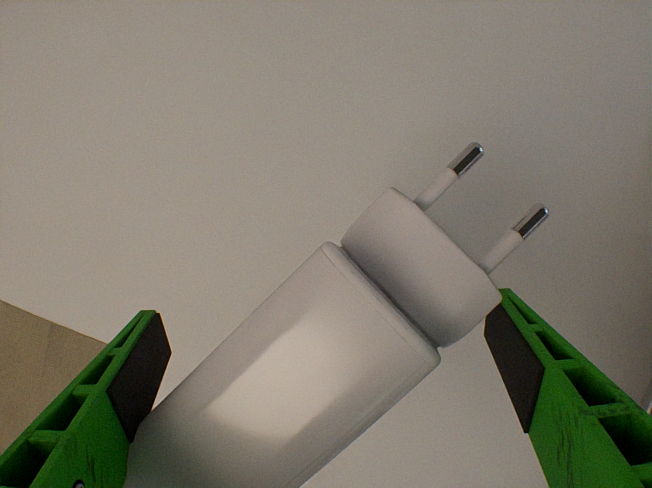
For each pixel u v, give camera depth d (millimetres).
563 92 272
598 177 276
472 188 280
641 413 59
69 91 283
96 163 287
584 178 277
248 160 284
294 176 284
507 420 295
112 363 82
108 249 293
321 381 74
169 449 78
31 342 302
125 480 79
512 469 299
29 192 291
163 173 286
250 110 280
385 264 87
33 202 292
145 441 80
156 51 279
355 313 74
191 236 290
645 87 269
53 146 287
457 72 273
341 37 274
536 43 269
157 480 78
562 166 277
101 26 278
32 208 292
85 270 295
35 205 292
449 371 293
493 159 278
